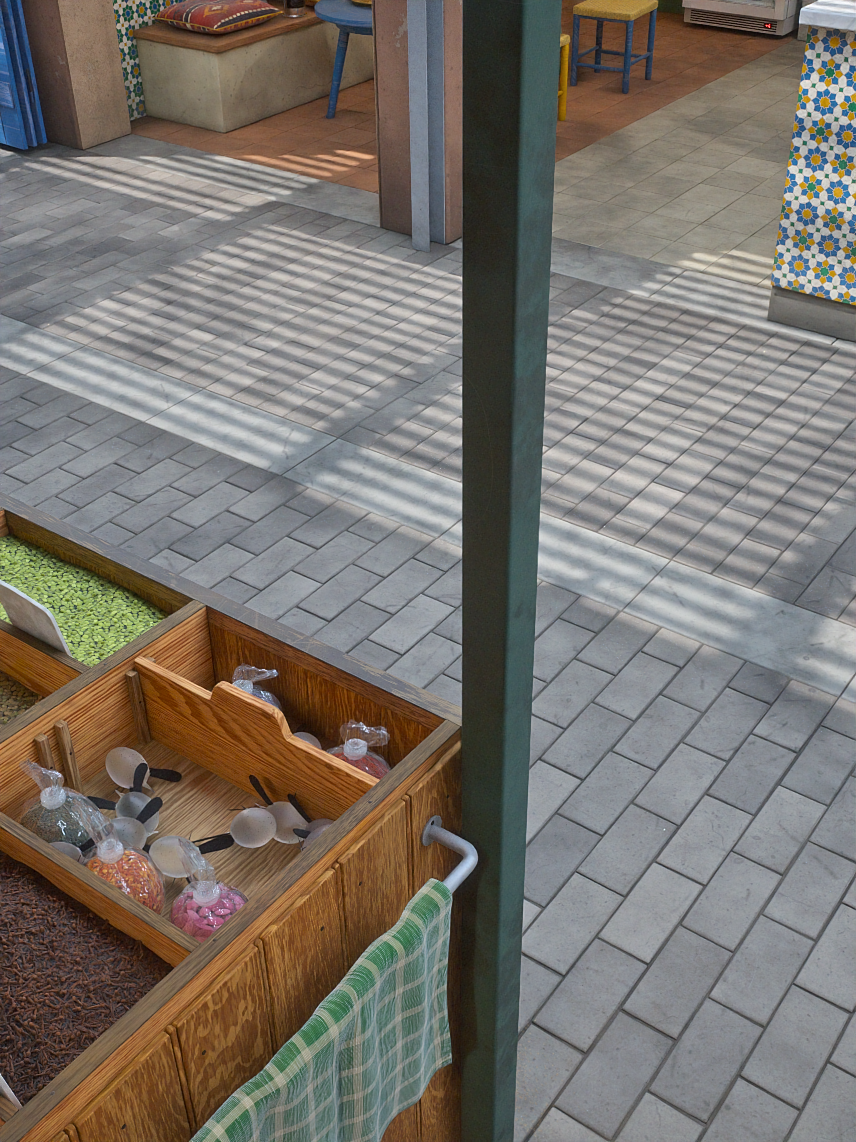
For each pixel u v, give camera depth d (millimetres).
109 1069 957
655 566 2992
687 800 2382
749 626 2806
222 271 4424
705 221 4751
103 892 1079
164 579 1459
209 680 1469
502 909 1317
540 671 2685
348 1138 1179
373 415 3584
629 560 3013
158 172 5268
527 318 950
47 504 3231
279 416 3600
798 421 3536
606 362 3833
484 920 1337
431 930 1178
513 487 1023
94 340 4003
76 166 5341
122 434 3517
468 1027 1461
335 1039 1074
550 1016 2010
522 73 840
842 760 2463
